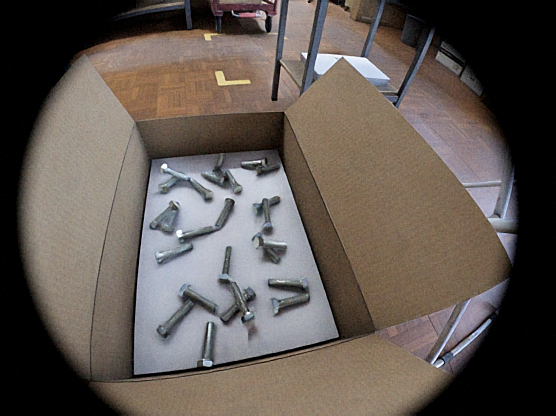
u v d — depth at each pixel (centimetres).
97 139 27.8
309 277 34.5
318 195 32.7
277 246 35.3
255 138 48.2
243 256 35.7
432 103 115.6
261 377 17.2
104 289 23.5
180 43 136.5
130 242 32.4
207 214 39.7
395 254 22.8
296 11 226.8
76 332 17.7
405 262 21.9
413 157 24.1
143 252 34.6
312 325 30.5
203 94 96.6
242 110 90.8
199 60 119.5
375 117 29.0
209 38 144.4
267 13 145.0
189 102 92.0
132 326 28.5
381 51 163.3
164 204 40.2
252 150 50.9
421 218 21.9
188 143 45.7
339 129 32.8
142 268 33.1
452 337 45.7
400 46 185.3
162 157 47.2
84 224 22.7
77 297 19.2
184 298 31.2
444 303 18.3
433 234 20.7
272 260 35.7
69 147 22.5
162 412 13.2
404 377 13.8
